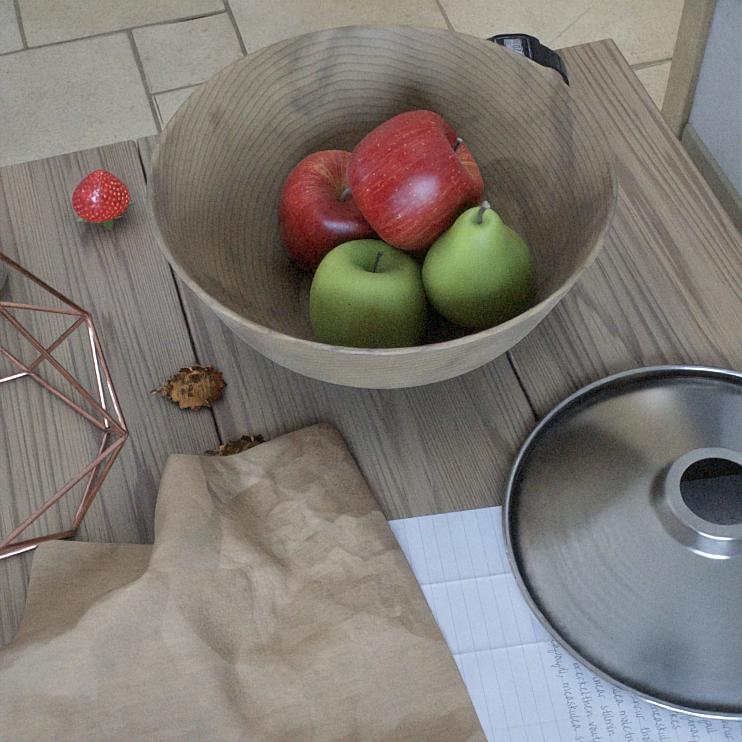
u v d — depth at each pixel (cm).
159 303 81.6
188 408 76.6
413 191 70.5
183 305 81.7
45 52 213.8
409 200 70.7
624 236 84.4
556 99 76.6
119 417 69.4
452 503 72.3
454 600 68.7
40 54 213.5
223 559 66.6
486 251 69.2
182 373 77.7
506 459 74.1
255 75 78.8
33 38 216.0
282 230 78.4
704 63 180.6
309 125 81.9
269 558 68.9
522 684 65.7
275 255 80.6
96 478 73.7
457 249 69.7
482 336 64.8
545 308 66.3
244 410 76.5
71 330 74.9
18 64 212.0
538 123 78.1
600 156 73.2
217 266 76.6
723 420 72.9
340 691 64.9
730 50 172.6
